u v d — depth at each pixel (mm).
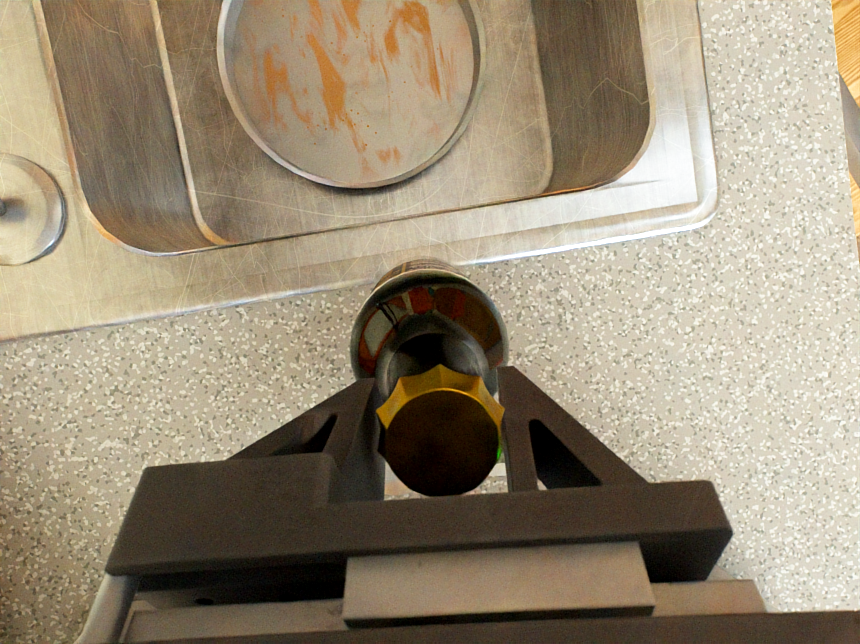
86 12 395
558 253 373
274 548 79
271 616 80
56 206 343
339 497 92
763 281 383
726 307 382
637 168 371
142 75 466
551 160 537
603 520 75
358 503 82
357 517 80
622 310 378
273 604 81
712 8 371
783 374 388
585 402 379
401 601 74
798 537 395
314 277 359
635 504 76
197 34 512
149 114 466
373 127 523
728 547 392
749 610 73
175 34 510
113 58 422
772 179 380
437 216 364
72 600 364
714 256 380
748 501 391
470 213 365
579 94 466
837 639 63
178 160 509
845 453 394
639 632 66
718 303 382
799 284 385
